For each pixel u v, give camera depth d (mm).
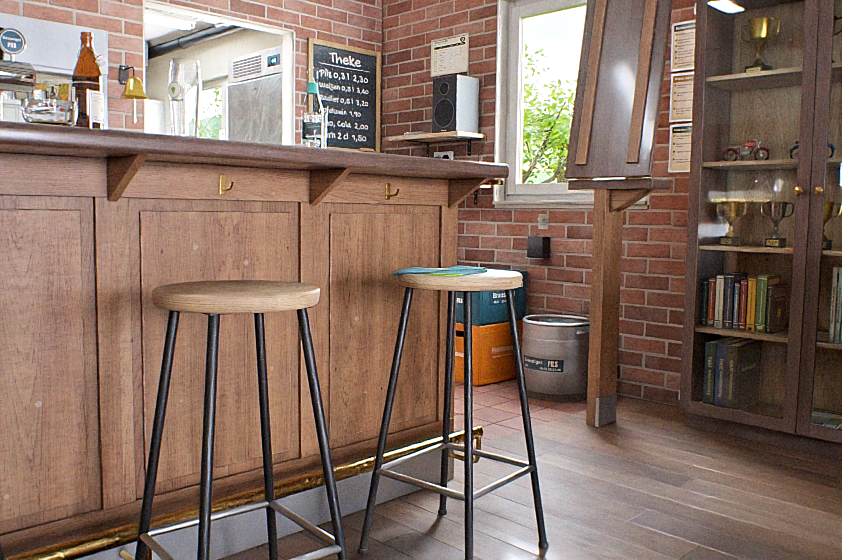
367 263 2306
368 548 2079
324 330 2217
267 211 2048
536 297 4278
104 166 1712
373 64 5037
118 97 3859
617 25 3242
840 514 2346
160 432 1572
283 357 2110
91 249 1718
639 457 2901
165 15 6105
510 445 3037
